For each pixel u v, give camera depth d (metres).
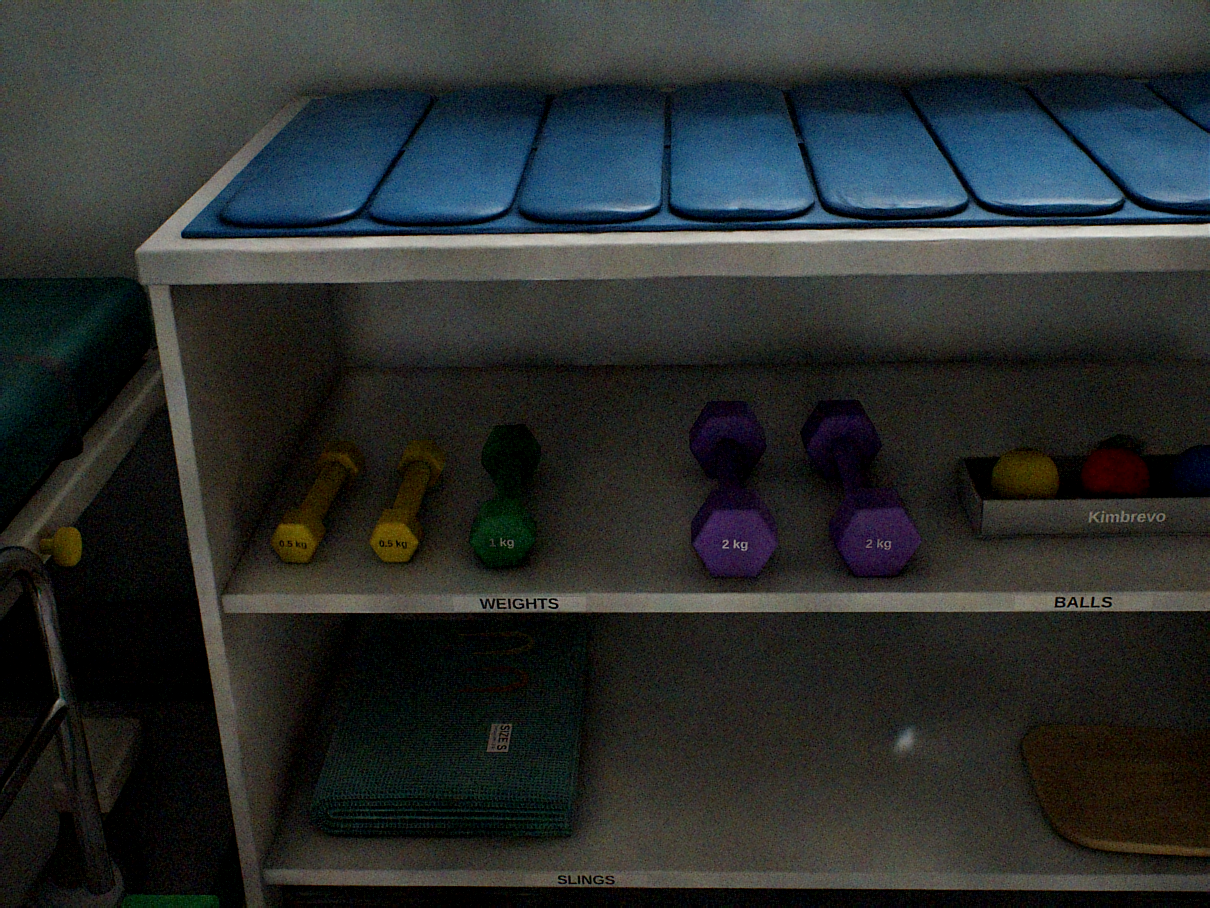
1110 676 1.790
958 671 1.809
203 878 1.699
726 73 1.723
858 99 1.563
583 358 1.875
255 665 1.508
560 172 1.338
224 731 1.446
